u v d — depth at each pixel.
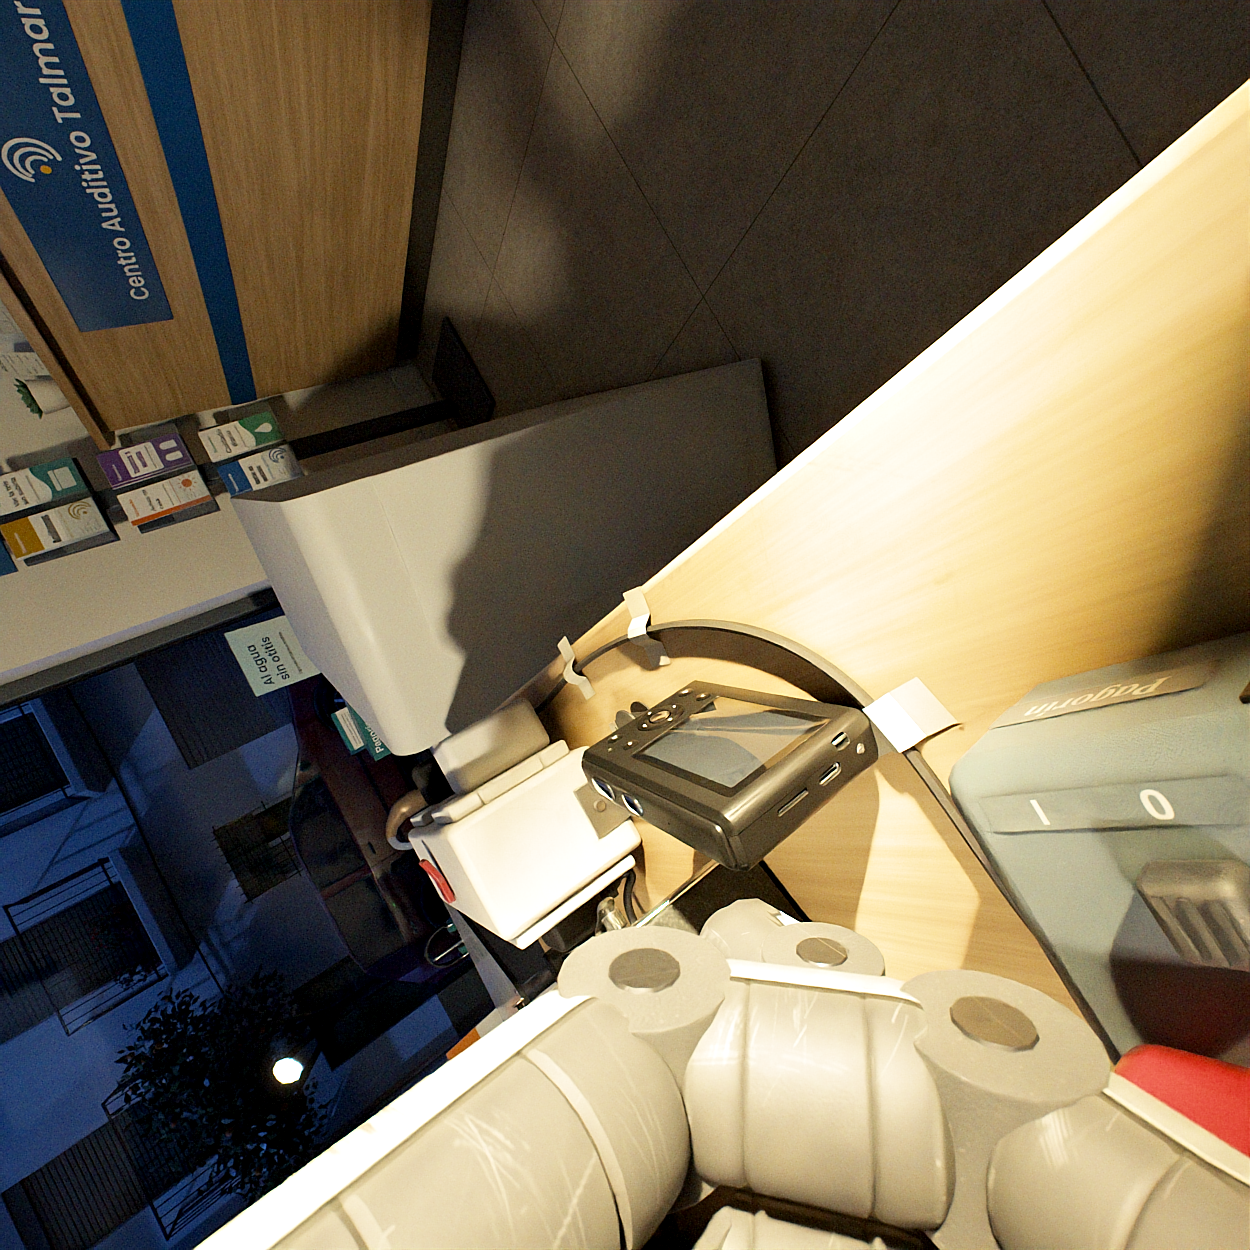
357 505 0.793
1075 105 0.715
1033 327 0.121
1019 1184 0.060
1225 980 0.097
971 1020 0.072
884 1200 0.066
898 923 0.230
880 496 0.163
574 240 1.459
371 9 1.305
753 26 0.950
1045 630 0.144
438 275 2.036
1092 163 0.723
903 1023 0.072
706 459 1.107
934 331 0.928
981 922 0.197
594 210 1.368
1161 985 0.106
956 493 0.147
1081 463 0.125
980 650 0.159
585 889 0.372
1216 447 0.108
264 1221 0.053
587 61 1.218
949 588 0.159
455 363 2.159
